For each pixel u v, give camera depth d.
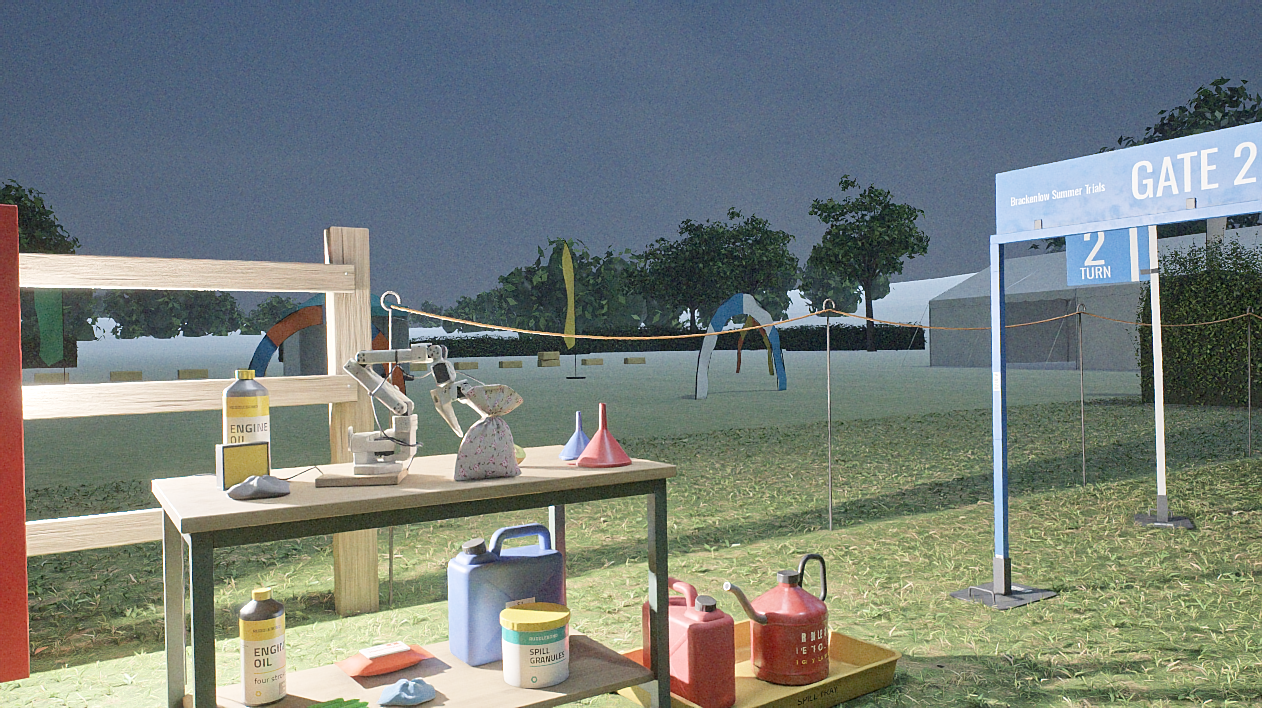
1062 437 7.540
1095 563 3.285
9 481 1.498
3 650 1.493
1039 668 2.282
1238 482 4.986
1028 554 3.495
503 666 1.785
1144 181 2.529
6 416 1.496
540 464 1.861
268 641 1.680
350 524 1.473
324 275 2.784
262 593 1.696
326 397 2.786
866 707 2.059
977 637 2.529
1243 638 2.477
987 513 4.339
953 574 3.217
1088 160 2.665
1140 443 7.037
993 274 2.930
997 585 2.937
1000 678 2.219
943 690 2.120
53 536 2.400
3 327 1.494
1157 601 2.840
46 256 2.393
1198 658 2.301
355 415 2.874
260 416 1.677
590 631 2.651
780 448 7.127
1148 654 2.367
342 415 2.851
